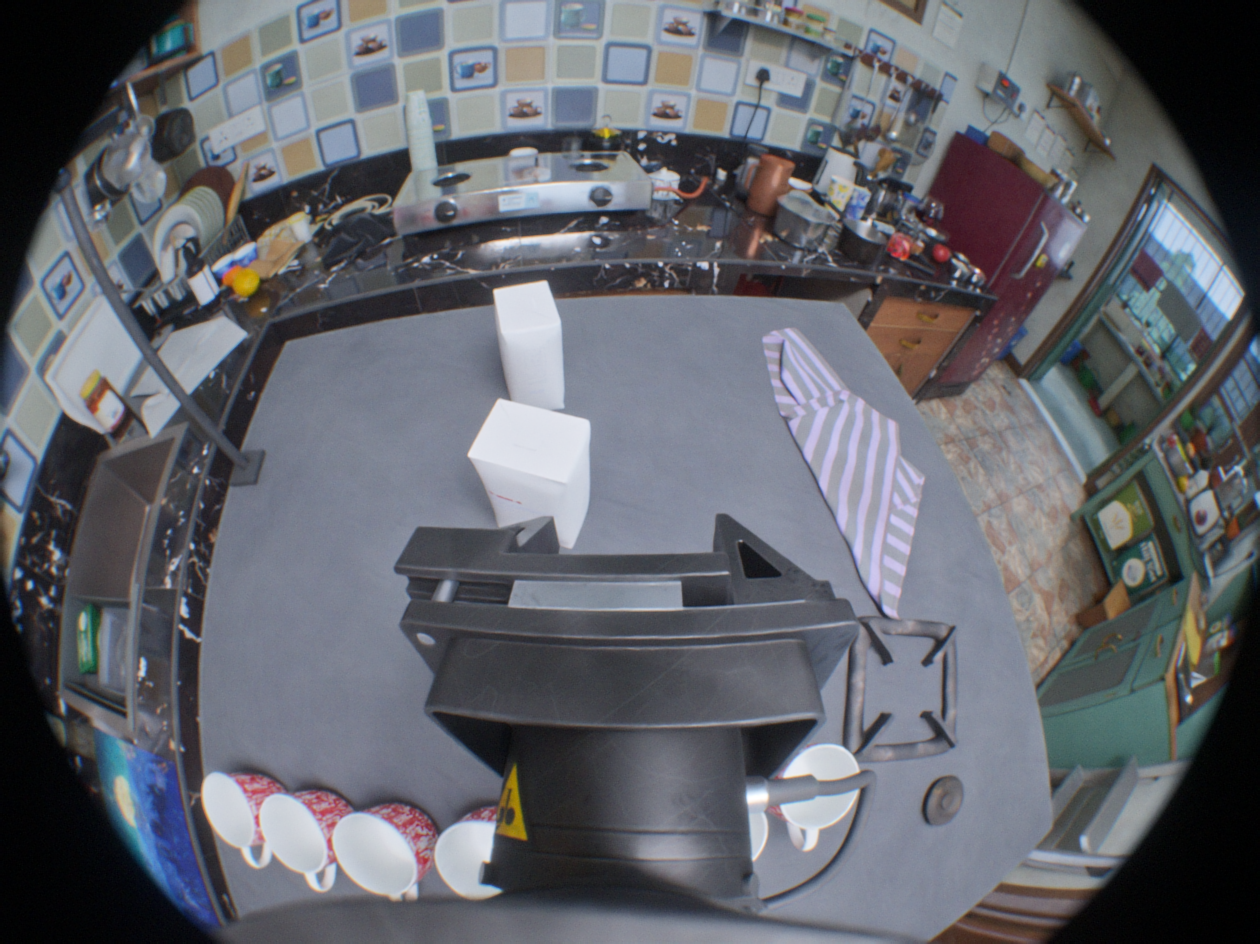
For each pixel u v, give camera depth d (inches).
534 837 2.01
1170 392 56.44
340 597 15.67
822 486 21.18
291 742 11.37
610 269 32.40
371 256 31.01
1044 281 44.60
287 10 13.97
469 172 34.00
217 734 10.12
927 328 48.81
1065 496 63.43
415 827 9.30
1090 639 36.63
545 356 18.86
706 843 1.99
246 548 15.87
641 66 34.88
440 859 8.16
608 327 27.10
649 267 33.03
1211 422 22.87
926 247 47.64
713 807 2.26
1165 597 22.60
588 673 2.97
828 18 28.47
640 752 2.50
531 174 33.32
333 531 17.36
